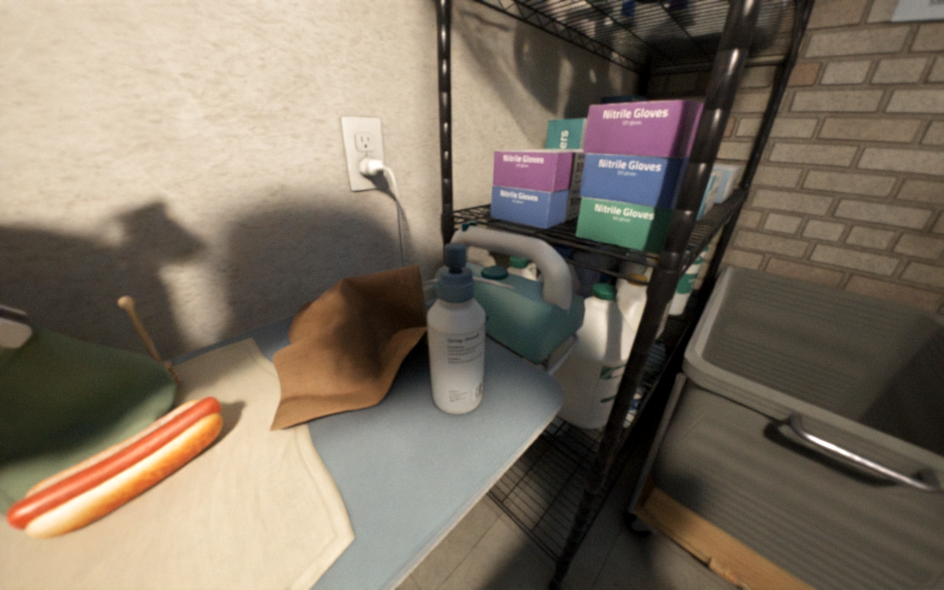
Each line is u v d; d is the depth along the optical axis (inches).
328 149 17.94
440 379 10.59
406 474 9.19
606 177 16.34
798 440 20.35
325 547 7.38
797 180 36.58
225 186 15.01
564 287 13.99
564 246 34.16
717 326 44.60
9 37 8.99
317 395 11.94
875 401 33.38
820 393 38.09
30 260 11.04
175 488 8.57
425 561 33.61
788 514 22.21
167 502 8.20
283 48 14.76
